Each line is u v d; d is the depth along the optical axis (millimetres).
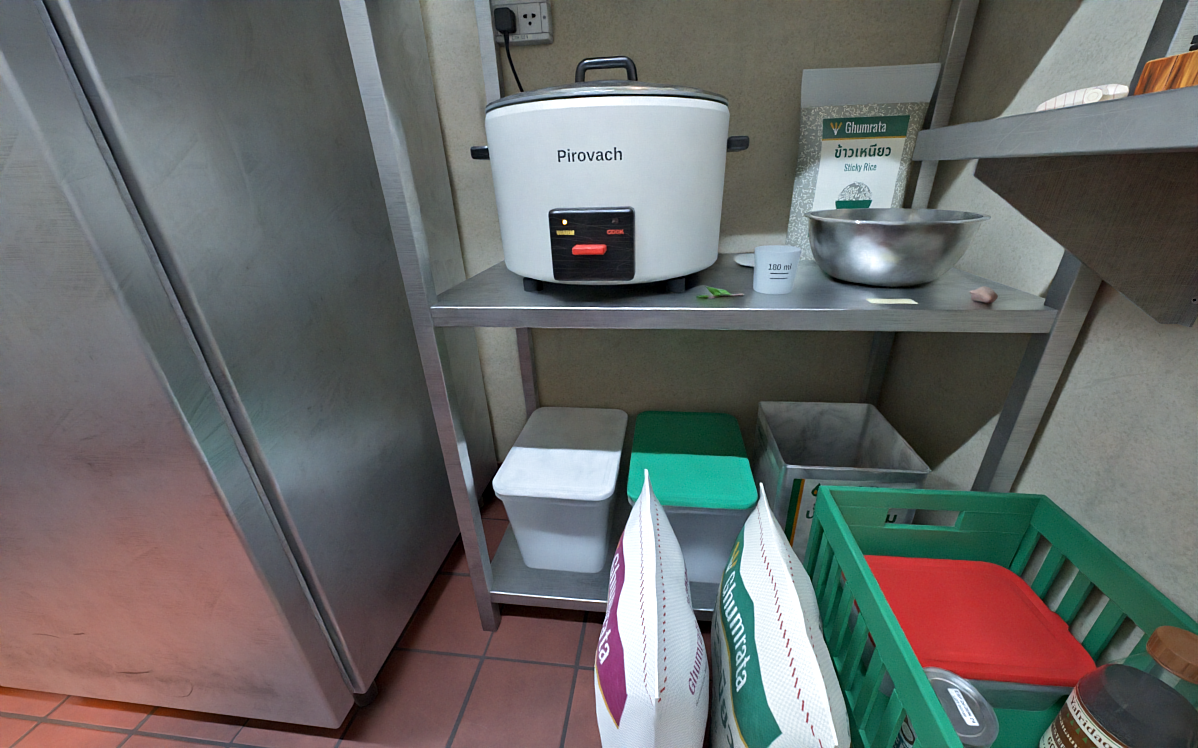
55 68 371
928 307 599
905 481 749
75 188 385
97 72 393
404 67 841
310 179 628
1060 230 454
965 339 822
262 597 591
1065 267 564
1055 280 578
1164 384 492
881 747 452
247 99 532
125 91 413
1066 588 605
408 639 972
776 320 621
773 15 860
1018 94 710
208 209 490
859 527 653
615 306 648
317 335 647
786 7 852
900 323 603
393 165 588
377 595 799
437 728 813
